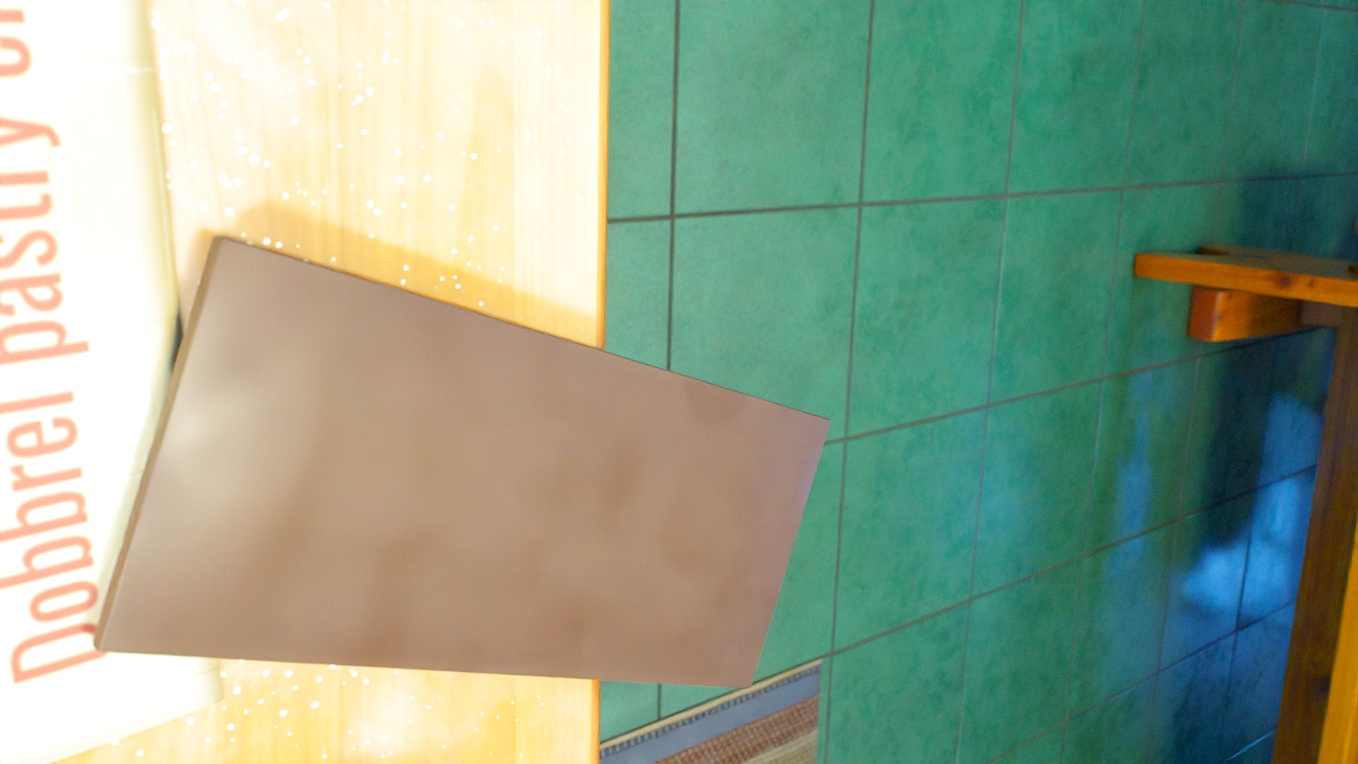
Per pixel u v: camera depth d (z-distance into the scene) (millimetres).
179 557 214
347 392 229
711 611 306
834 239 1651
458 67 241
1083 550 2231
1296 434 2719
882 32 1632
